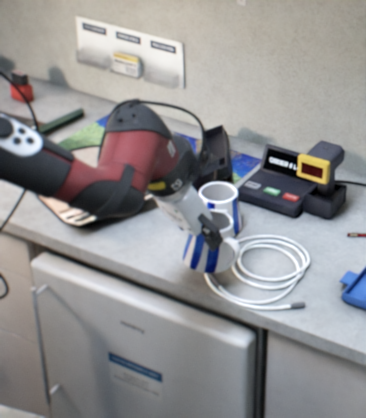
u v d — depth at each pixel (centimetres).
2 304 191.9
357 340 149.7
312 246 174.0
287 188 187.9
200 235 153.5
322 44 191.2
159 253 167.6
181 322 163.1
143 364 173.9
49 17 222.9
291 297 158.8
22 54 233.3
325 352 154.6
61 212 176.6
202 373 167.0
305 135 204.6
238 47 201.4
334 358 154.3
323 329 151.5
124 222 176.1
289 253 170.2
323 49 191.7
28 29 228.1
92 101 224.6
